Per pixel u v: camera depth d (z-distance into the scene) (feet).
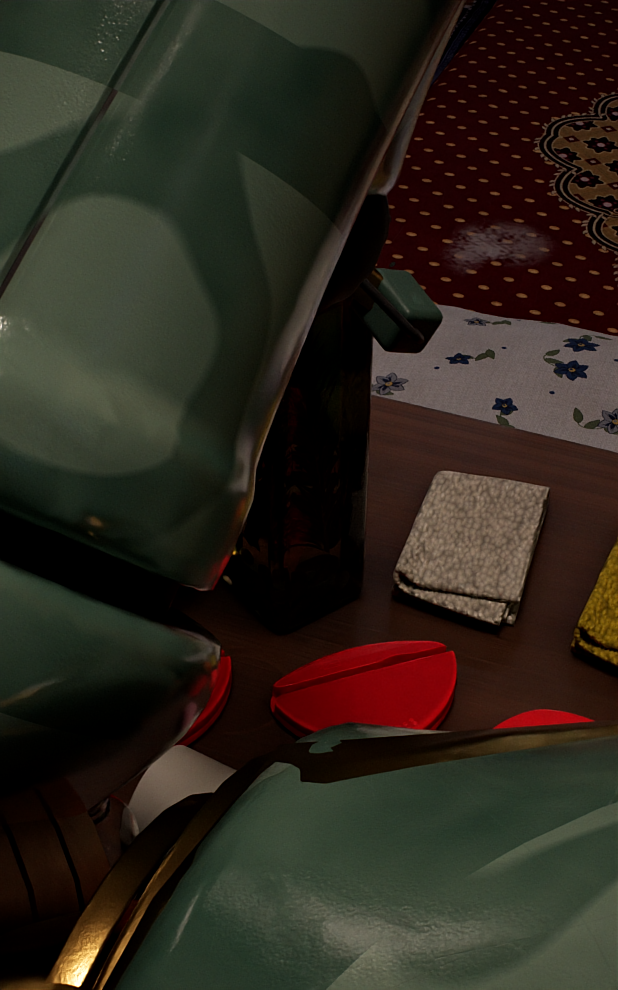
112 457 0.551
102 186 0.563
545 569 2.610
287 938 0.412
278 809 0.477
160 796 2.037
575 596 2.562
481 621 2.482
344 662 2.389
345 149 0.628
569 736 0.509
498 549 2.581
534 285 5.229
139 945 0.444
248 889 0.439
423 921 0.399
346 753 0.516
